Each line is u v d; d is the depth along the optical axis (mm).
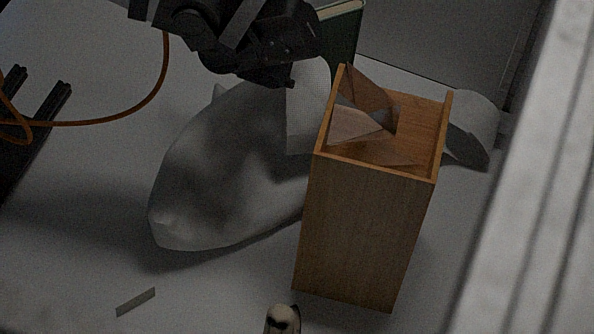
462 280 271
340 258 1212
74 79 1460
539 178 291
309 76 1253
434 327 1285
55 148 1389
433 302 1305
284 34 1024
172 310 1267
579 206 288
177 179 1270
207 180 1311
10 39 1493
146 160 1391
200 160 1318
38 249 1298
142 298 1258
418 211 1099
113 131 1414
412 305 1300
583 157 308
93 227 1324
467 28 1410
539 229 292
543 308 277
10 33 1500
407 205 1095
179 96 1458
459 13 1395
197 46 1031
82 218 1330
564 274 274
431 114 1159
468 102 1374
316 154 1062
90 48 1495
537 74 314
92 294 1269
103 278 1283
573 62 318
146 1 995
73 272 1284
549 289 281
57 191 1350
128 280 1285
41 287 1267
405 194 1080
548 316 268
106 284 1279
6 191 1312
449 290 1317
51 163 1375
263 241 1335
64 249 1301
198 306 1273
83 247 1306
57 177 1363
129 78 1469
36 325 251
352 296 1277
